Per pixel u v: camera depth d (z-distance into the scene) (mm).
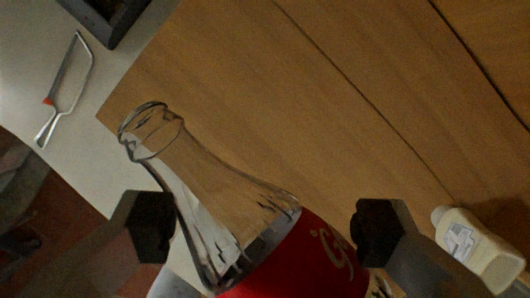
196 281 609
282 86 410
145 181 544
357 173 444
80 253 70
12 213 1419
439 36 378
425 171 438
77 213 1628
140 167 536
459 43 379
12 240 1571
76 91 498
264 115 423
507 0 276
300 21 383
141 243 85
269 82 409
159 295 752
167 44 399
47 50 477
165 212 92
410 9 370
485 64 376
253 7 380
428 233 470
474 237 350
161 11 453
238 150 441
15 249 1550
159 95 421
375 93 407
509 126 409
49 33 468
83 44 472
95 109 506
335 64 398
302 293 84
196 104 423
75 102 498
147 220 83
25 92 502
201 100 421
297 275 85
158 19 457
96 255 72
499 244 318
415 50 386
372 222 88
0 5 460
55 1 452
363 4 372
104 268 76
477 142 420
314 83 406
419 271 82
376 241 87
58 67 485
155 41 399
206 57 403
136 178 543
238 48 397
